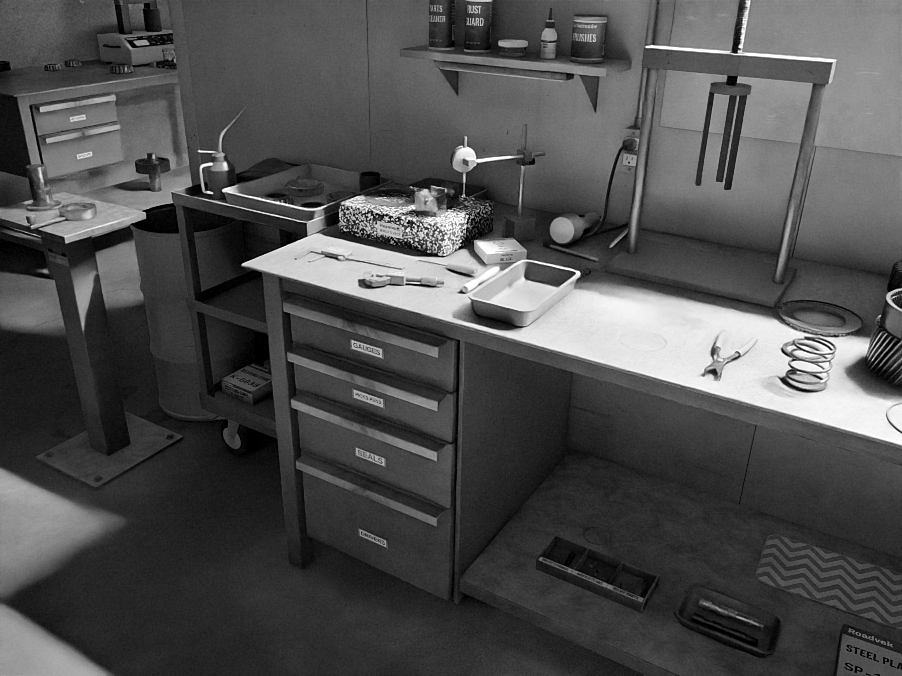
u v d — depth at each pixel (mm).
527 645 1930
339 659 1883
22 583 2086
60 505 2374
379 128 2369
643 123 1713
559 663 1884
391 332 1634
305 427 1936
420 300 1617
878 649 1661
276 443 2686
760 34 1734
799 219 1850
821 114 1729
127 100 4851
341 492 1956
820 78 1498
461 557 1862
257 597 2056
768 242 1905
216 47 2586
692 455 2223
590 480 2228
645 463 2314
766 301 1616
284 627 1968
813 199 1818
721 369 1350
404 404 1733
